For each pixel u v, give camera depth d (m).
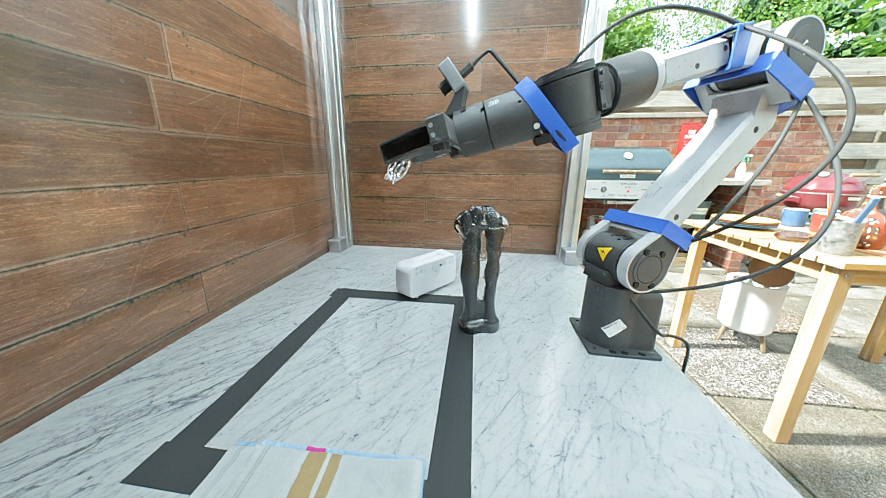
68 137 0.286
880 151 2.888
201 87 0.418
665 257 0.340
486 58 0.690
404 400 0.301
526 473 0.231
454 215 0.797
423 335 0.415
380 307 0.494
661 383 0.327
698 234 0.332
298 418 0.279
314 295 0.537
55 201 0.279
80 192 0.296
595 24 0.617
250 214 0.518
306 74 0.664
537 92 0.295
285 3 0.585
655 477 0.229
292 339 0.403
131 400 0.299
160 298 0.376
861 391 1.334
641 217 0.360
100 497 0.213
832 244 0.944
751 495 0.217
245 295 0.515
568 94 0.289
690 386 0.323
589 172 2.653
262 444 0.243
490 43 0.681
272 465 0.227
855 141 2.989
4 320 0.252
